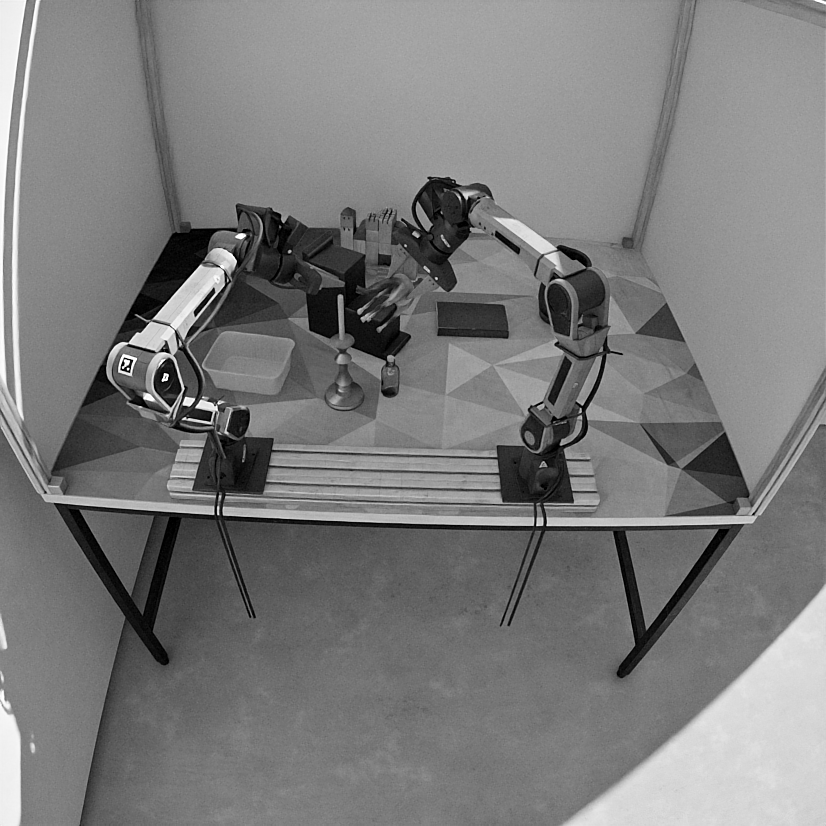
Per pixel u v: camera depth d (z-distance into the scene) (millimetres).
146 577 2051
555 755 1669
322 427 1339
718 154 1345
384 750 1684
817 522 2252
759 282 1203
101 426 1323
